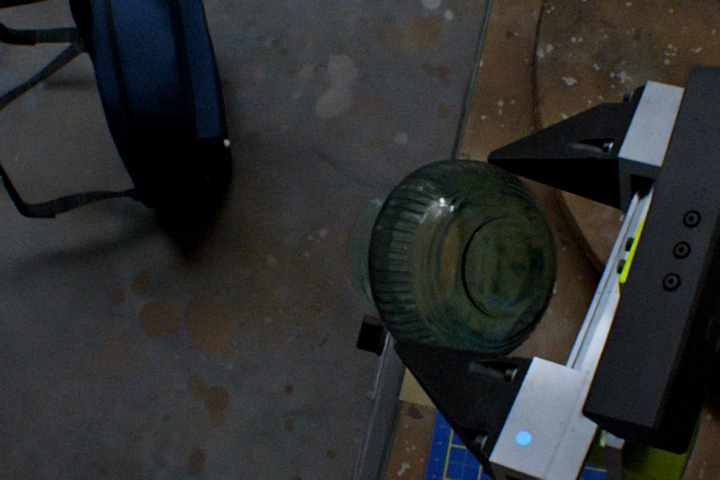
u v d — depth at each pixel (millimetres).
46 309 1554
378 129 1642
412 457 736
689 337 288
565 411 341
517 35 818
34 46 1659
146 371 1537
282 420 1527
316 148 1631
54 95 1639
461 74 1670
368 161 1628
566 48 765
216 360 1545
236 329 1557
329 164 1625
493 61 812
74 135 1623
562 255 775
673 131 318
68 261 1574
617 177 406
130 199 1601
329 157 1628
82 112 1633
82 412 1519
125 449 1508
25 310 1553
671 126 395
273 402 1533
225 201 1605
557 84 758
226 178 1614
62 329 1548
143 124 1281
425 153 1635
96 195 1501
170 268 1576
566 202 737
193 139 1337
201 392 1532
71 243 1581
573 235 779
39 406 1518
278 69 1661
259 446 1516
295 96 1651
